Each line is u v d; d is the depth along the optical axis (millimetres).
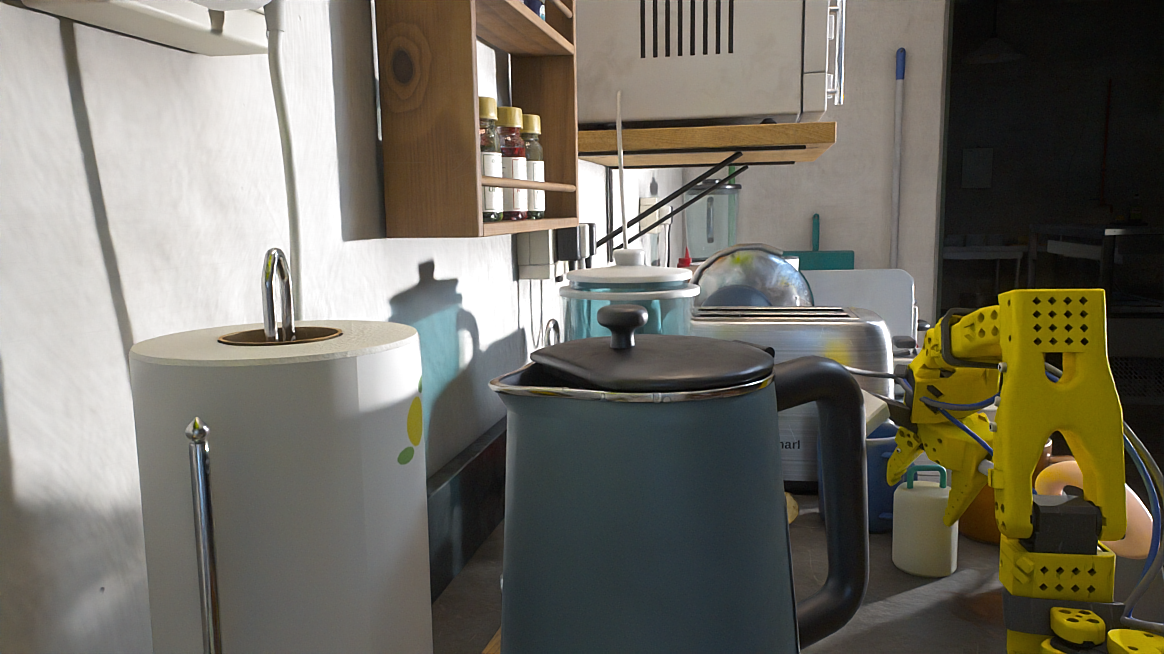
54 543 360
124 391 397
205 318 453
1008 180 6648
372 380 307
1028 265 6083
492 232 671
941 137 3197
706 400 364
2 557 336
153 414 297
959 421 675
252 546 294
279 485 293
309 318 556
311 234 558
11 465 339
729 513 370
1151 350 4795
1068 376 507
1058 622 479
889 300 1326
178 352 303
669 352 392
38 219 350
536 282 1098
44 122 353
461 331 832
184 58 436
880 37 2860
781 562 396
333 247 586
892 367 949
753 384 377
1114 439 492
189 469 293
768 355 410
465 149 632
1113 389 494
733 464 370
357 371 302
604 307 406
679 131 1118
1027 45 6396
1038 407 498
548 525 379
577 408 370
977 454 671
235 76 477
